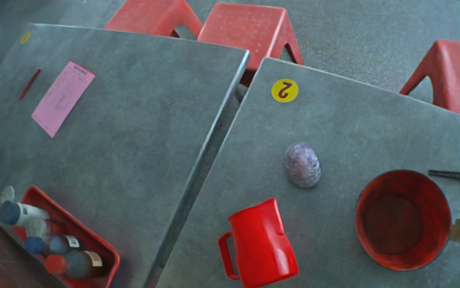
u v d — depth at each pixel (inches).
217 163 21.42
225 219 19.95
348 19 55.58
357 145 19.28
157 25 42.87
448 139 17.63
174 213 21.09
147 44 27.36
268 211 16.80
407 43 50.61
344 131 19.82
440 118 18.22
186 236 20.22
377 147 18.87
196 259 19.52
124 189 22.72
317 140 20.13
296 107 21.30
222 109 22.99
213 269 19.02
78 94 27.51
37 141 27.39
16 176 26.75
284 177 19.89
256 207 16.81
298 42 56.60
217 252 19.34
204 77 24.21
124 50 27.99
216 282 18.68
